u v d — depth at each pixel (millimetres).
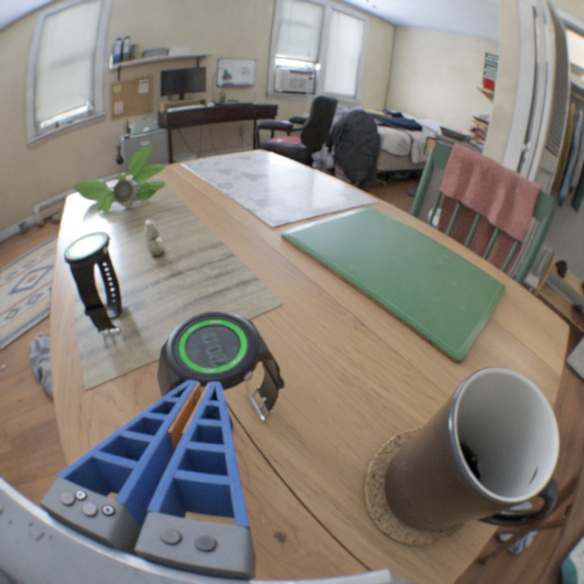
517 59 737
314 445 188
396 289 326
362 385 231
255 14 2050
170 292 298
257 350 139
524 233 548
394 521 136
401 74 3518
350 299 315
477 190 614
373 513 142
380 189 2912
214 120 2321
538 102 628
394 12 2366
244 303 295
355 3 2335
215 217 445
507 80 878
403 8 2111
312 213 475
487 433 145
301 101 3236
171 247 367
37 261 1493
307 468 173
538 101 625
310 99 3270
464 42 2338
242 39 2231
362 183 2684
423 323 285
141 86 1983
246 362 132
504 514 100
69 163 1966
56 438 685
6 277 1313
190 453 70
